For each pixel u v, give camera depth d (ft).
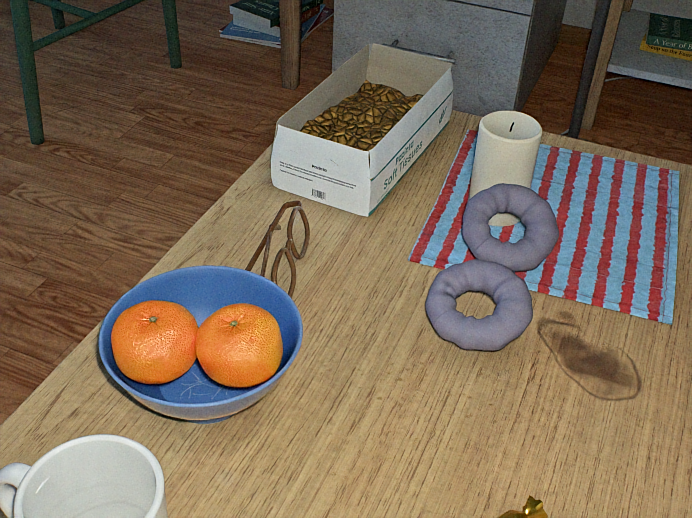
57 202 5.334
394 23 6.112
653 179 3.067
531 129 2.684
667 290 2.584
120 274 4.818
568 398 2.234
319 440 2.094
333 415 2.158
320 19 7.596
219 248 2.668
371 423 2.142
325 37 7.383
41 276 4.778
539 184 3.009
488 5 5.762
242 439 2.087
